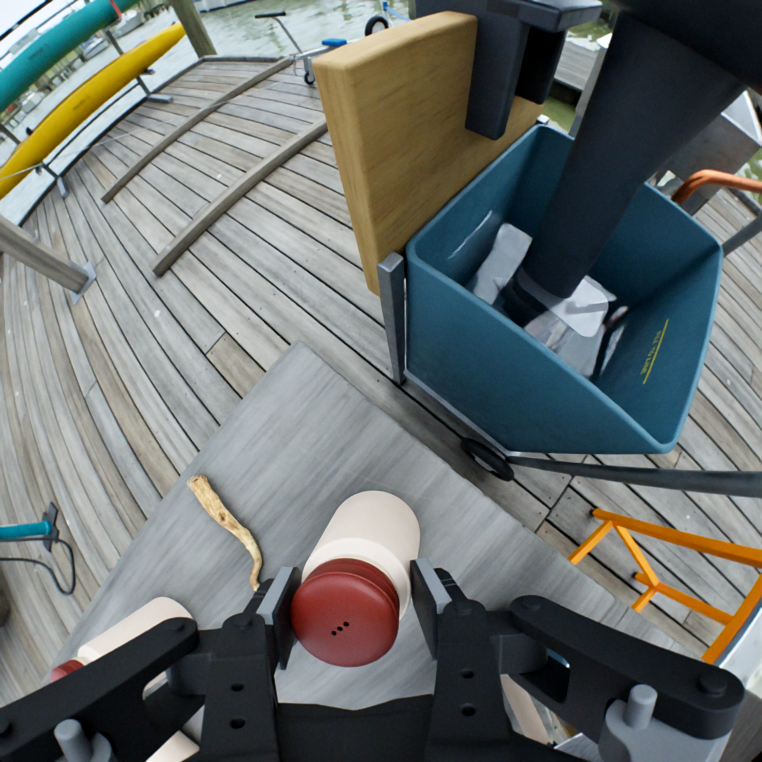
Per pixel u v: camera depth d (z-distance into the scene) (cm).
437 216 36.5
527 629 5.3
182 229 129.2
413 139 23.1
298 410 20.8
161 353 116.9
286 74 189.4
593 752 6.2
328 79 14.8
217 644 5.4
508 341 33.6
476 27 16.6
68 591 85.7
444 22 15.1
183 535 18.8
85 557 92.3
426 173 29.0
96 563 91.3
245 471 19.9
